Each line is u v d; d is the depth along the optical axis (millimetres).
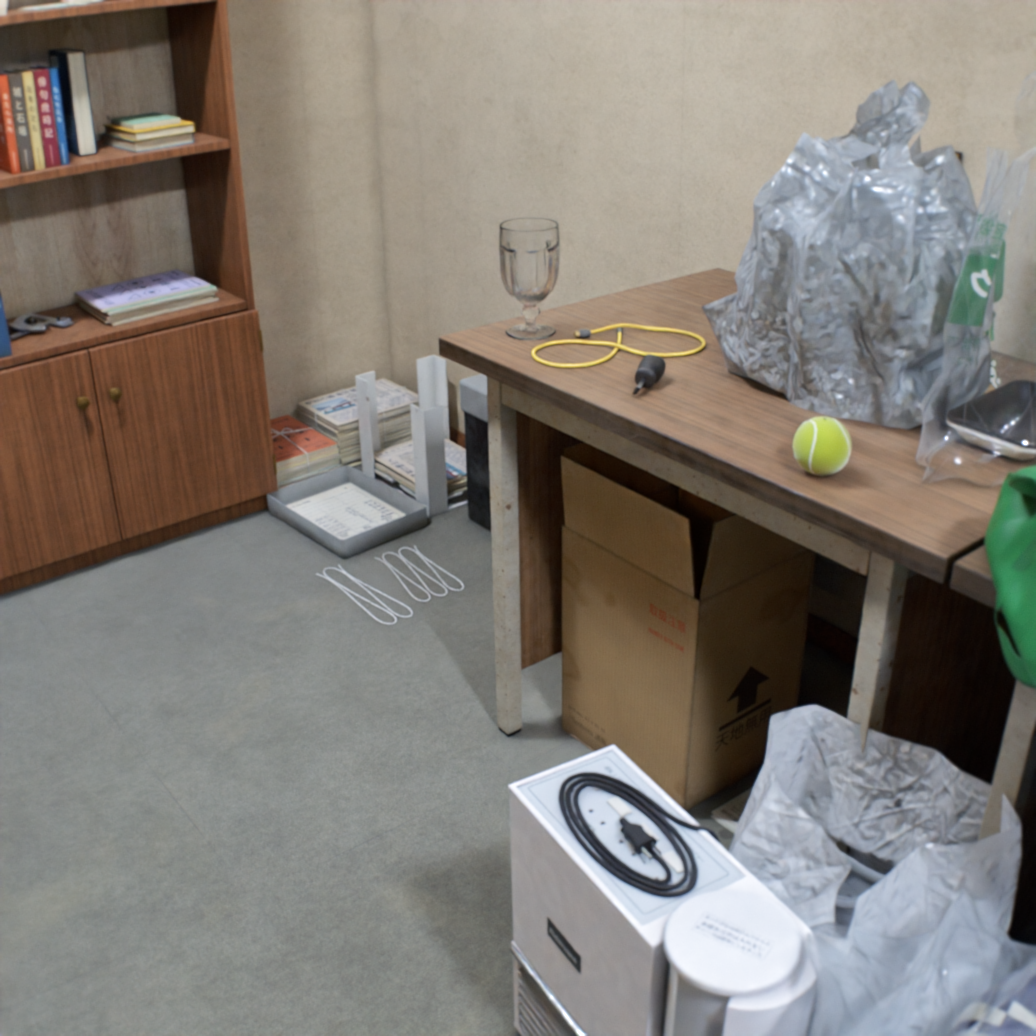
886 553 1250
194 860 1827
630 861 1219
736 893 1147
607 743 2019
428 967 1628
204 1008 1558
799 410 1547
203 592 2579
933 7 1719
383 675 2285
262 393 2781
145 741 2104
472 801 1951
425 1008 1561
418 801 1953
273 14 2802
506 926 1697
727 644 1805
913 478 1356
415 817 1917
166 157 2457
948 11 1701
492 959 1640
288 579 2624
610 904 1171
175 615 2494
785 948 1079
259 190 2953
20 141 2281
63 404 2485
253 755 2067
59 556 2599
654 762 1925
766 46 2004
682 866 1205
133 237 2774
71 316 2646
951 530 1240
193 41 2547
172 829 1892
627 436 1546
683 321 1891
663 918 1140
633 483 2011
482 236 2852
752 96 2066
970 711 1590
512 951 1439
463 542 2762
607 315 1925
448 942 1671
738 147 2130
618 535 1819
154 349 2572
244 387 2745
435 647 2370
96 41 2548
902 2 1760
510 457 1870
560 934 1300
